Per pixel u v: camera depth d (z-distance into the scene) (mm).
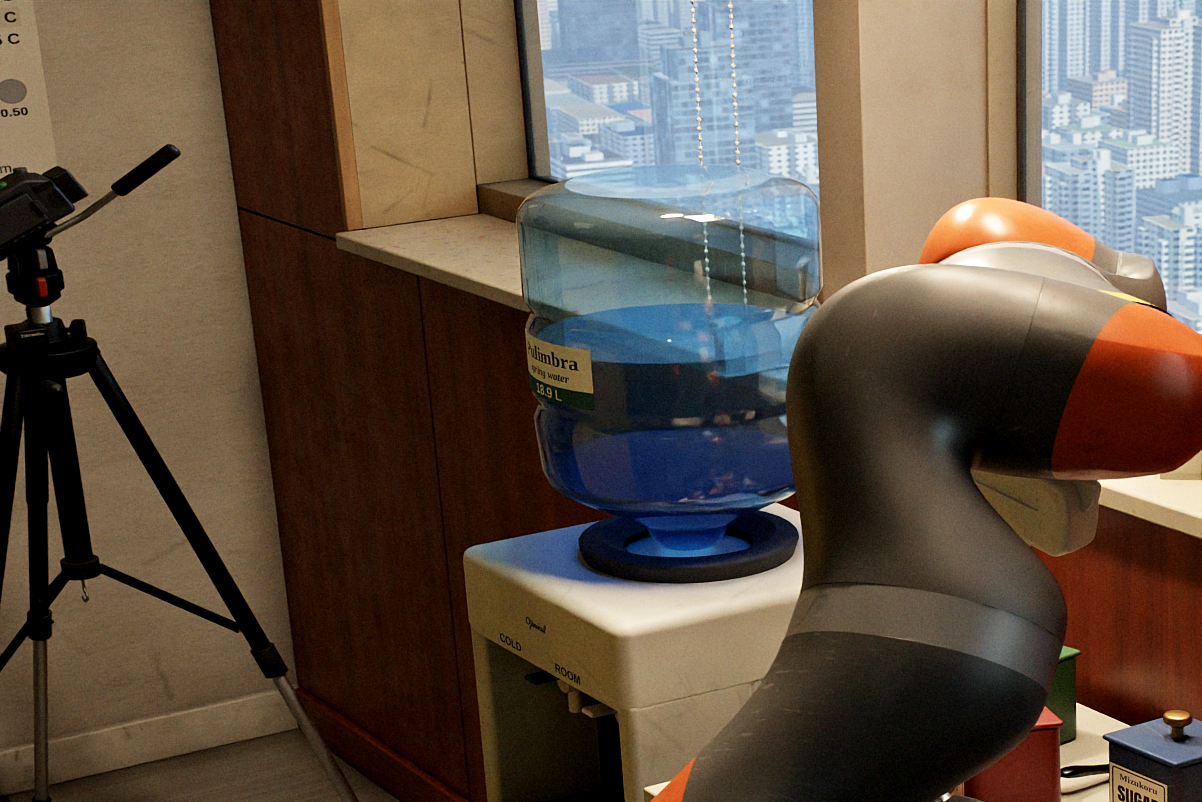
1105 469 1436
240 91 3914
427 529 3730
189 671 4243
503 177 3788
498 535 3530
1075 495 1898
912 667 1337
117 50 3887
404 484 3760
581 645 2443
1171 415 1422
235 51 3891
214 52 3957
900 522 1378
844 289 1468
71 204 3372
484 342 3420
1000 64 2792
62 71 3858
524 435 3387
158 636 4199
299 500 4128
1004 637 1353
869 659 1343
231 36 3889
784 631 2461
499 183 3776
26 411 3549
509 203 3700
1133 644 2417
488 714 2681
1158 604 2372
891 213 2788
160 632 4199
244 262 4077
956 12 2751
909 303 1437
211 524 4184
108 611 4146
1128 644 2423
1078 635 2484
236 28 3866
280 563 4262
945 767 1361
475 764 3788
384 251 3561
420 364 3610
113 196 3329
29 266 3376
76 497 3512
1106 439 1420
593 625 2413
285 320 3991
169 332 4054
